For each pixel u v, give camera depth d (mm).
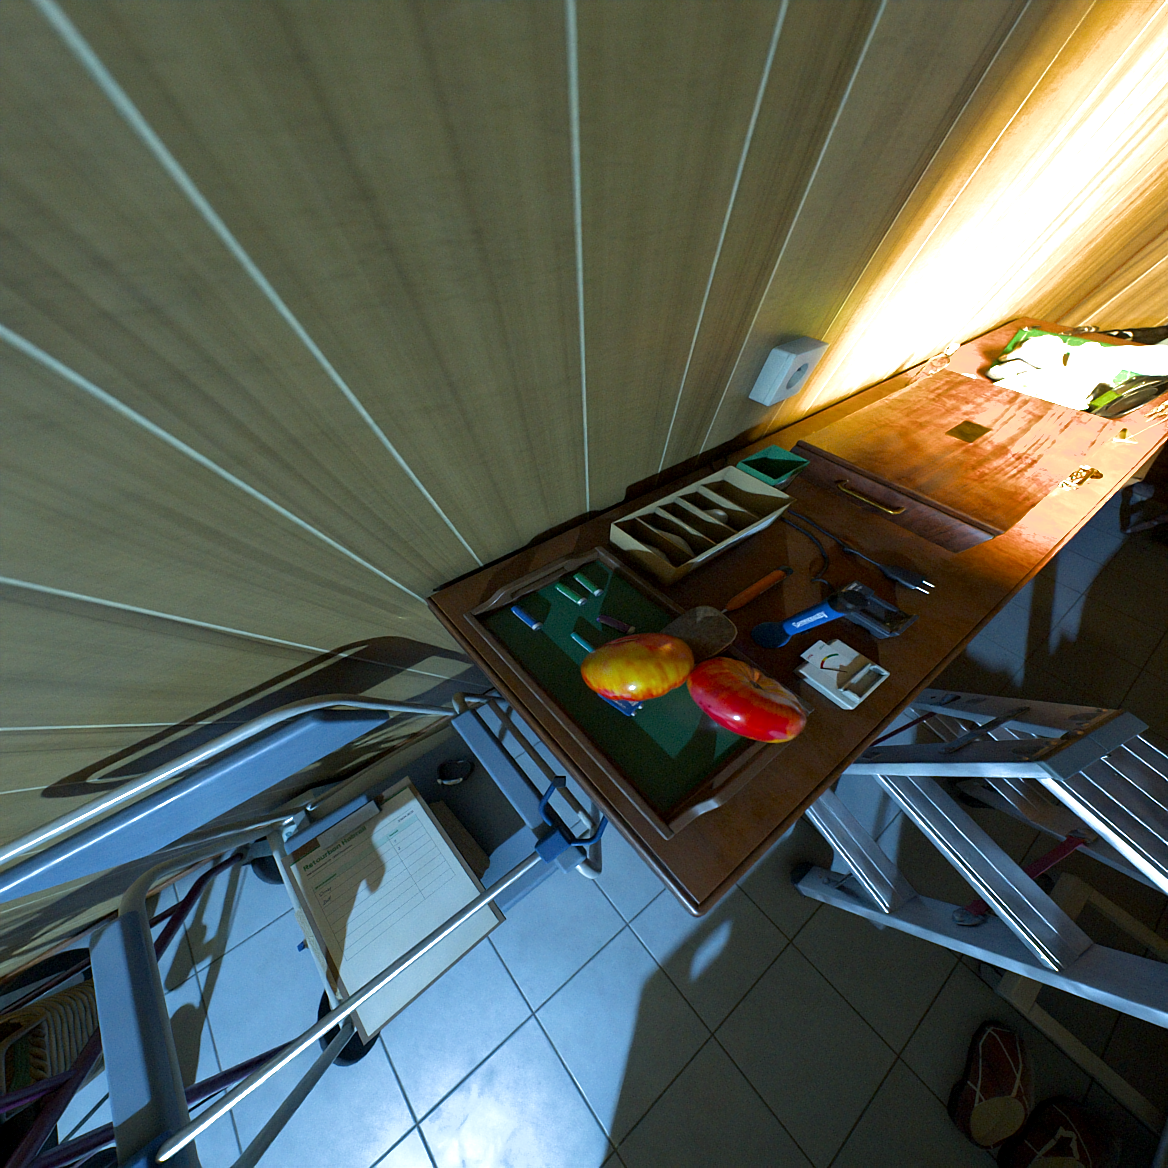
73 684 283
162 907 895
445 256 195
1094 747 463
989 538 454
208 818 448
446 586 480
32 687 266
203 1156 690
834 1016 799
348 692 581
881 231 381
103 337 153
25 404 156
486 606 410
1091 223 726
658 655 291
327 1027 366
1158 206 900
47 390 156
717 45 186
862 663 387
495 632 414
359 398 229
